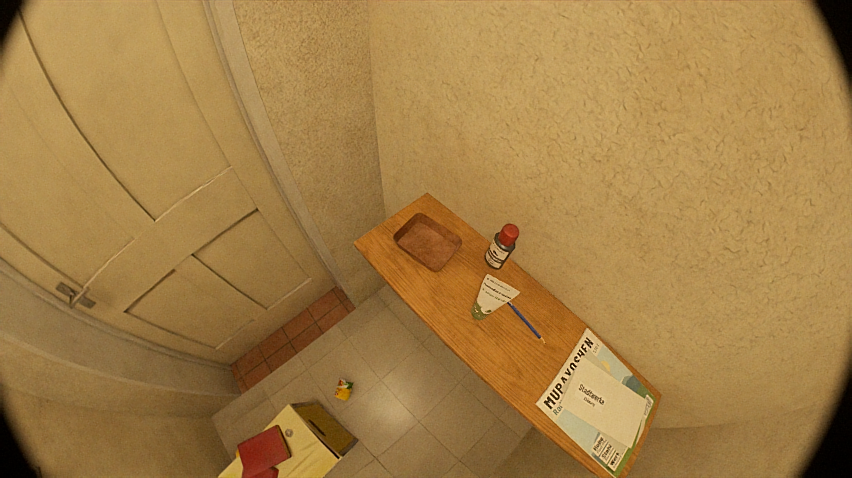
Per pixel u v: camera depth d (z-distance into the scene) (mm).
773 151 67
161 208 444
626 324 332
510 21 232
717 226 153
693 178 162
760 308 109
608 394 317
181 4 217
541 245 421
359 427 941
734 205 126
